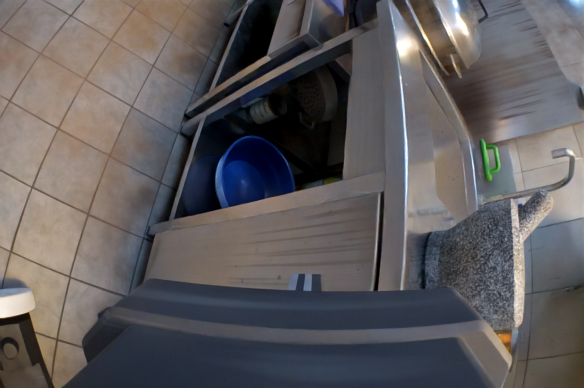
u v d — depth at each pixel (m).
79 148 0.887
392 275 0.355
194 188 0.961
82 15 0.921
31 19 0.770
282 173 1.122
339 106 1.644
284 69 0.805
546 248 0.699
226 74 1.134
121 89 1.018
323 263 0.444
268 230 0.554
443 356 0.053
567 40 0.781
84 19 0.927
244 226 0.605
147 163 1.055
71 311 0.773
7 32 0.705
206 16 1.356
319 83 1.532
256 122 1.177
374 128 0.515
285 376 0.052
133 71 1.060
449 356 0.053
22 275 0.688
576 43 0.744
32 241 0.733
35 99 0.788
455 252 0.358
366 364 0.055
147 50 1.113
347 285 0.401
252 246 0.565
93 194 0.900
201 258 0.663
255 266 0.538
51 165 0.812
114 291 0.889
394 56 0.496
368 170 0.490
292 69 0.789
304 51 0.817
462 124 0.824
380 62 0.566
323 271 0.438
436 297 0.077
